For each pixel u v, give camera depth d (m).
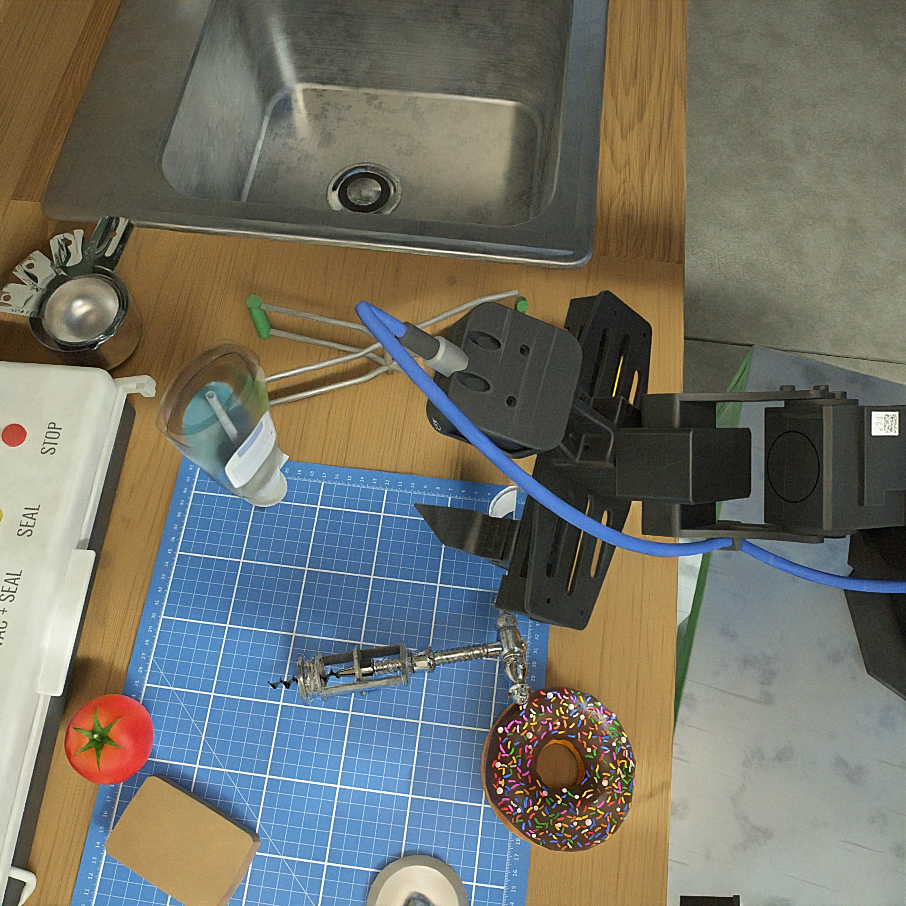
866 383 0.936
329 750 0.615
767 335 1.790
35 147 0.836
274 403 0.712
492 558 0.398
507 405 0.315
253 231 0.790
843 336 1.789
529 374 0.320
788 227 1.897
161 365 0.740
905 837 0.758
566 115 0.845
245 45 1.009
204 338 0.750
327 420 0.719
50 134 0.842
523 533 0.393
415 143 1.078
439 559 0.670
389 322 0.289
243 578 0.665
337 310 0.761
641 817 0.600
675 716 0.806
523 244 0.785
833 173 1.957
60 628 0.587
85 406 0.632
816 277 1.846
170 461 0.705
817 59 2.098
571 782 0.609
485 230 0.791
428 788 0.605
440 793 0.604
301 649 0.644
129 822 0.571
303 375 0.736
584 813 0.559
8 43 0.770
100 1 0.916
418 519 0.683
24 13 0.788
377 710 0.626
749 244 1.879
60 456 0.616
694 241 1.882
